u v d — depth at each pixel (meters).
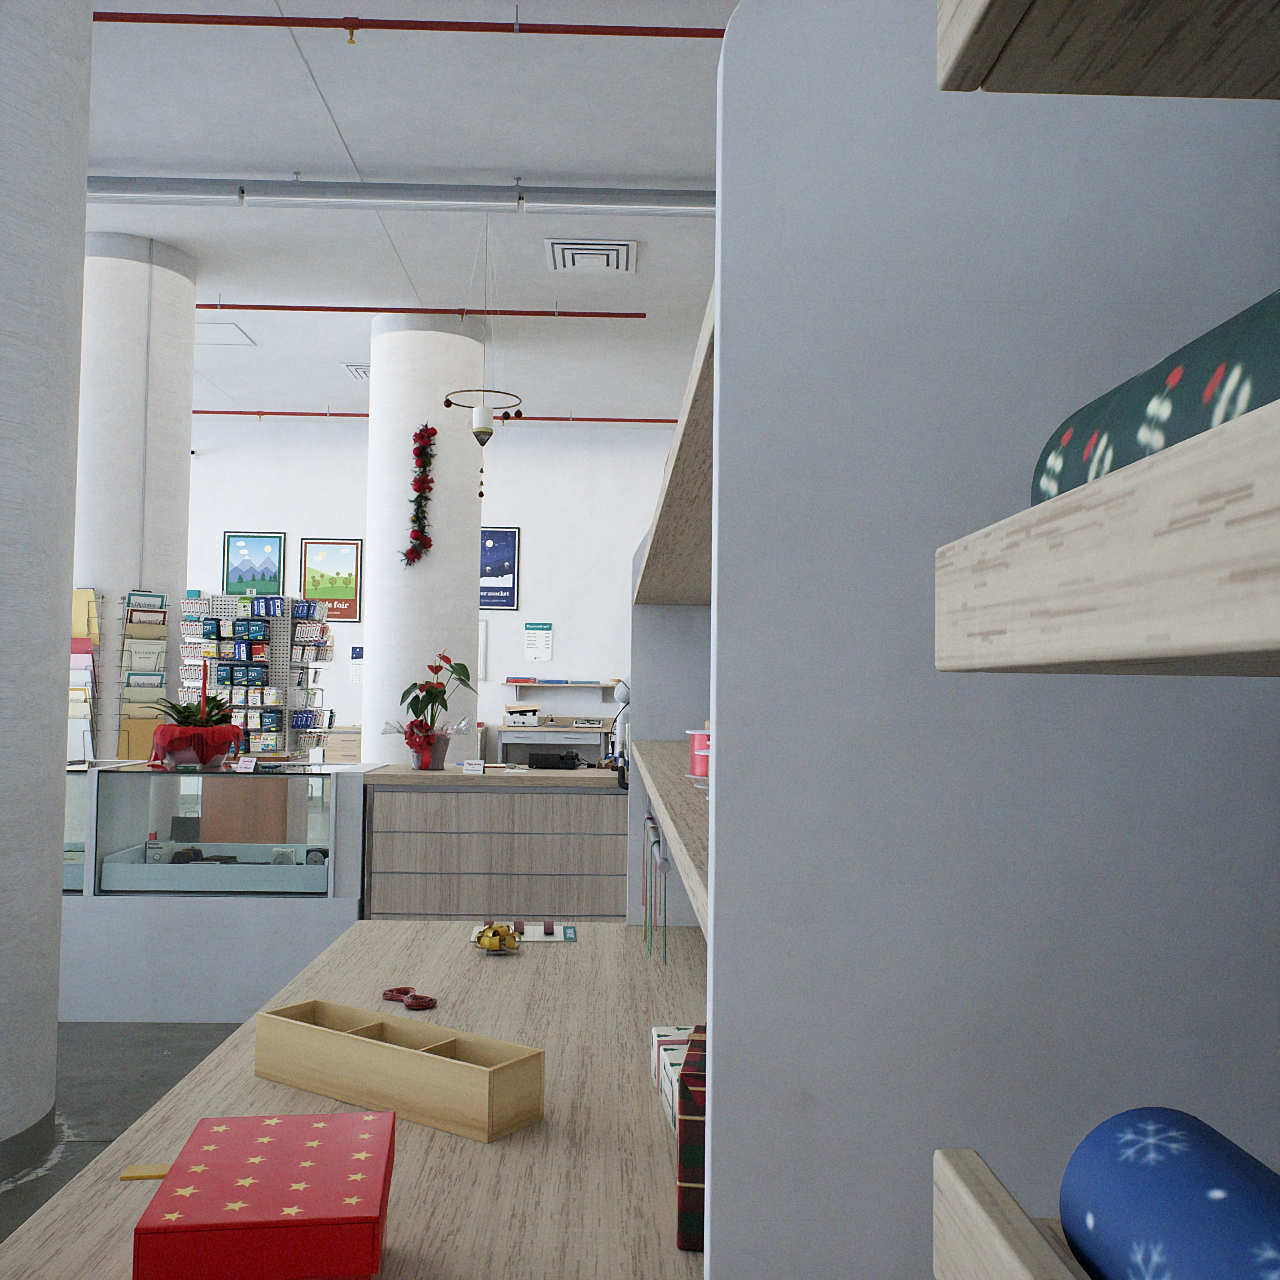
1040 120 0.407
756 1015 0.392
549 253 8.049
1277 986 0.396
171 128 6.347
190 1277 0.648
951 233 0.405
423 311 9.011
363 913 4.751
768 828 0.394
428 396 9.278
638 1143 1.014
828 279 0.403
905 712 0.397
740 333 0.401
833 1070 0.391
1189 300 0.406
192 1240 0.649
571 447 13.389
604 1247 0.823
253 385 11.727
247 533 13.251
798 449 0.400
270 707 7.806
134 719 7.660
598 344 10.181
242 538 13.246
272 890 4.687
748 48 0.406
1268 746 0.400
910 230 0.404
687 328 9.700
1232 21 0.297
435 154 6.611
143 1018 4.594
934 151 0.406
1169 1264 0.228
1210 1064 0.394
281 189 6.823
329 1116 0.816
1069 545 0.231
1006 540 0.268
